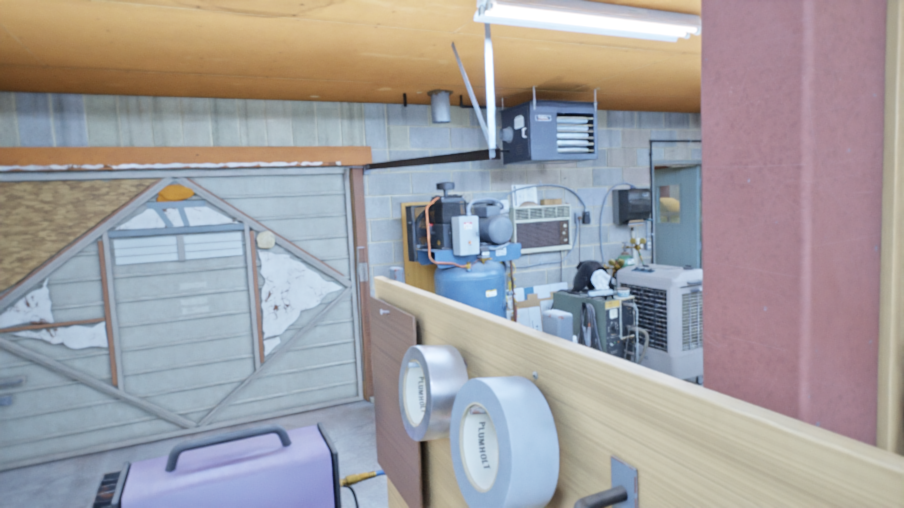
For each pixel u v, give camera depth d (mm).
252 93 4124
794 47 370
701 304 4760
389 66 3518
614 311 4752
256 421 4544
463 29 2834
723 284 436
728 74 417
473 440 552
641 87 4623
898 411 423
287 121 4472
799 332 383
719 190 433
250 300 4452
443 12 2566
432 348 665
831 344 391
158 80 3592
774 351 401
